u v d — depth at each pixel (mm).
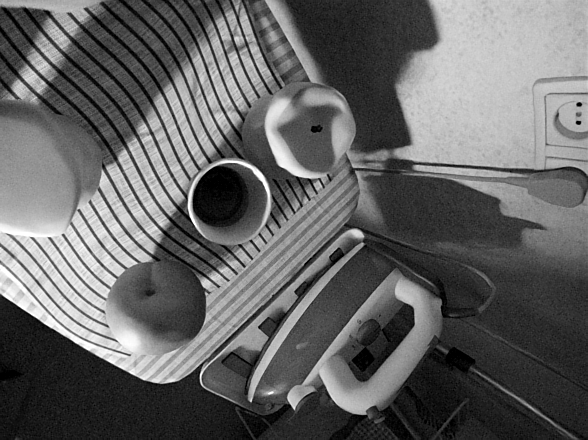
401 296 300
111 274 205
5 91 125
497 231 337
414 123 328
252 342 337
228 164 180
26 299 177
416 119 320
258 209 196
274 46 199
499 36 169
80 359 1023
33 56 126
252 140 196
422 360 241
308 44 358
